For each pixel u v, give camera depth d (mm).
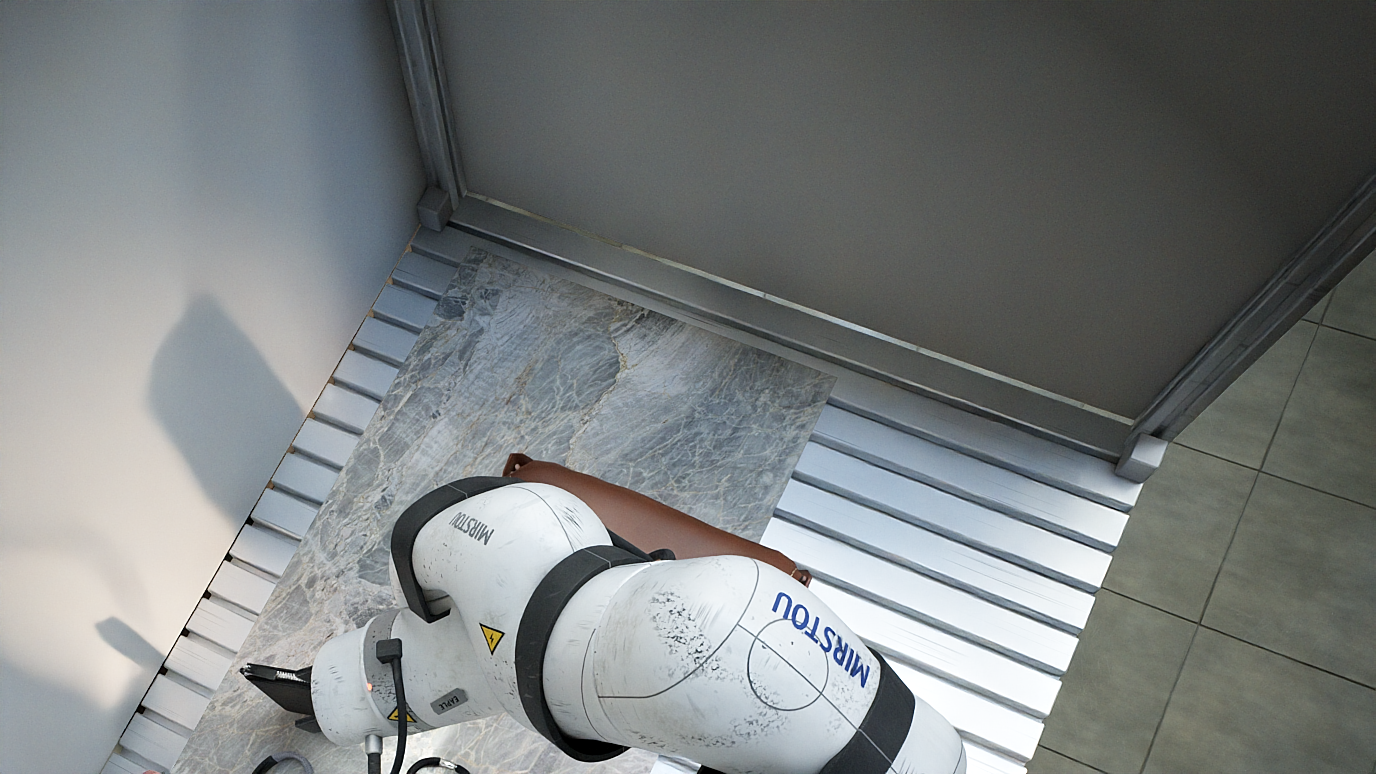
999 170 714
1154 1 579
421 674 530
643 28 745
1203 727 1629
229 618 922
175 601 894
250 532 941
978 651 836
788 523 882
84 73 577
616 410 926
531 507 414
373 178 892
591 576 393
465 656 515
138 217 659
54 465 686
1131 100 632
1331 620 1647
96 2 566
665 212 905
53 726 809
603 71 796
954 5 629
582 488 698
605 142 862
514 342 956
